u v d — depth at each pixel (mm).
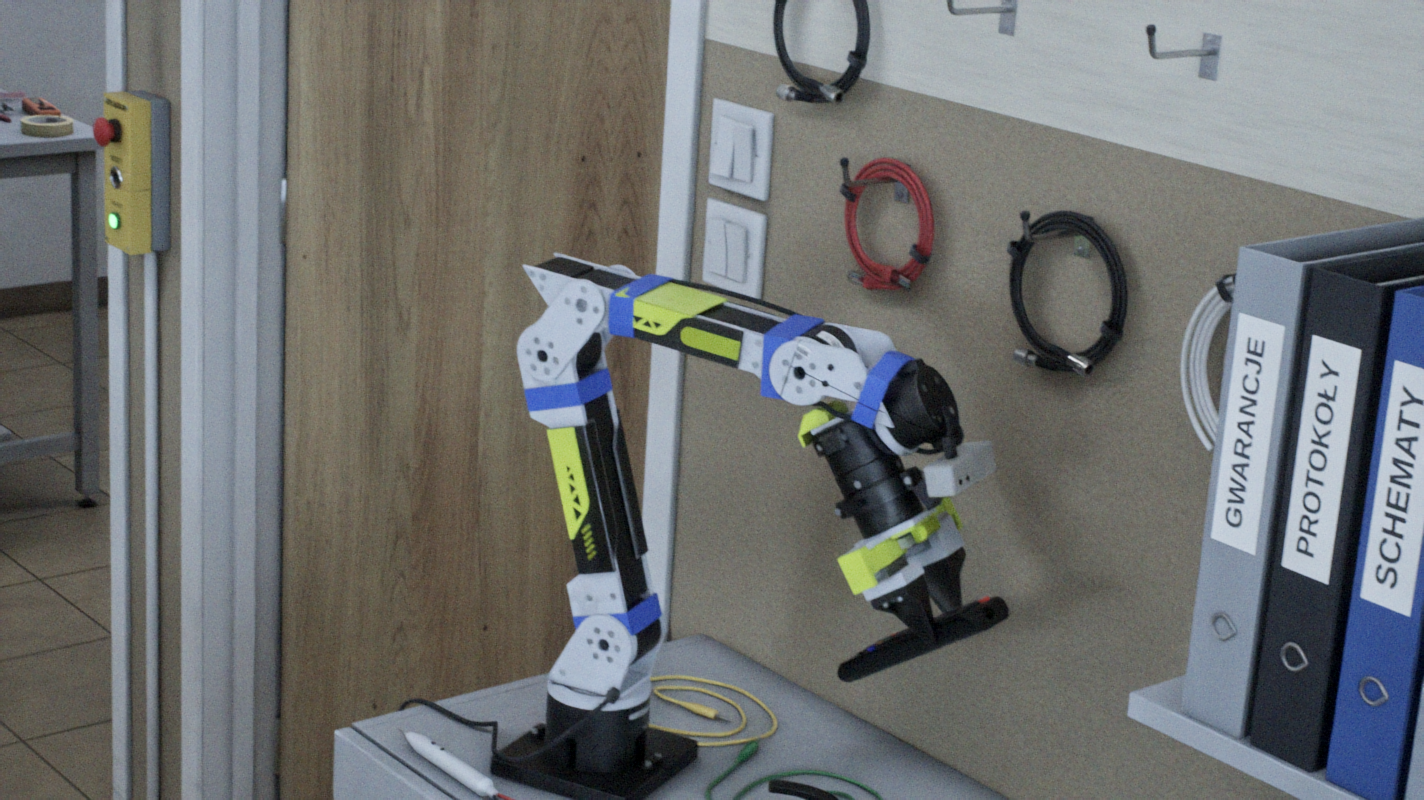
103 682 4420
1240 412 1568
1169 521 2063
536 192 3594
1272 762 1580
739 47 2416
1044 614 2193
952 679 2299
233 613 3539
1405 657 1494
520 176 3571
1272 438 1551
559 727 2221
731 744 2328
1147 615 2097
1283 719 1574
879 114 2273
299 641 3569
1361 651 1519
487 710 2370
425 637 3694
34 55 6464
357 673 3641
